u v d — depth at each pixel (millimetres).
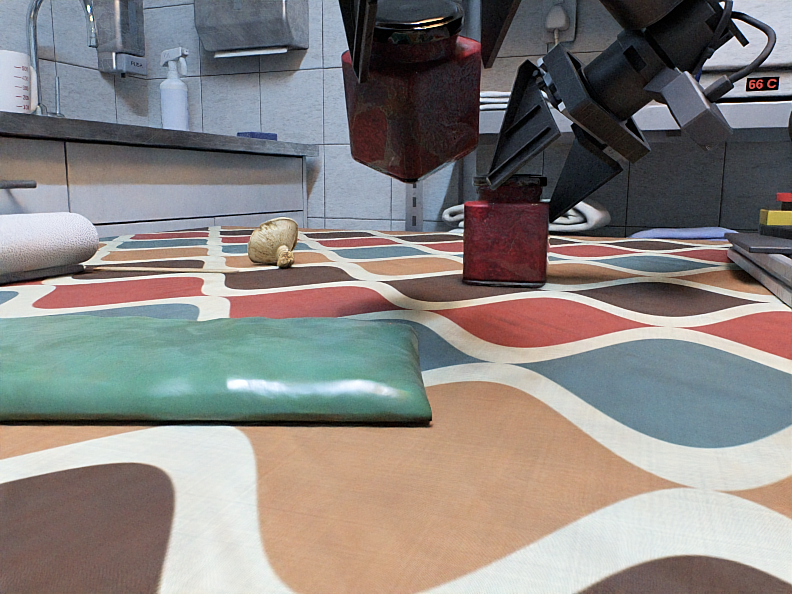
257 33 1814
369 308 498
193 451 232
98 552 169
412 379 274
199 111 2043
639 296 559
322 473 216
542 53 1656
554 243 1049
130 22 1902
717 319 466
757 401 290
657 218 1616
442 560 166
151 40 2068
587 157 618
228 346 295
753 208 1538
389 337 338
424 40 393
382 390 257
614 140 561
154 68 2079
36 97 1222
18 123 1018
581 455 231
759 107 1152
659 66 522
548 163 1690
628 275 687
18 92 1135
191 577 159
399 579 158
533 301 532
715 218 1570
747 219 1546
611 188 1644
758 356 366
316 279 645
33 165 1093
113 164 1247
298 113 1922
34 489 203
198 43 2009
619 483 210
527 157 556
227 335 320
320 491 203
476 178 600
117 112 1999
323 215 1942
